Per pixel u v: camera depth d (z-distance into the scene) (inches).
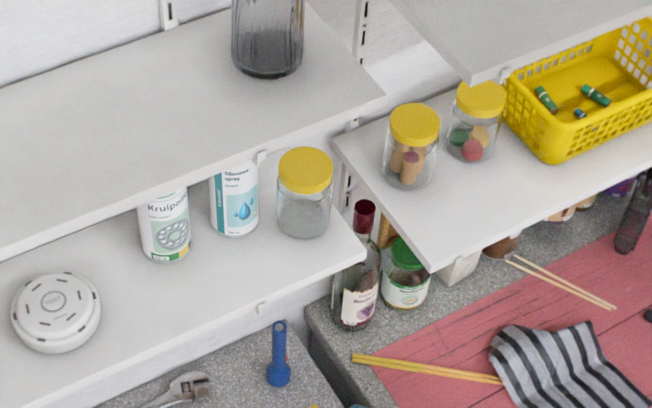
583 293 71.70
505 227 53.60
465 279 72.12
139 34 44.79
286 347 68.35
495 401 65.88
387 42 54.55
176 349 65.43
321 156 49.59
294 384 66.57
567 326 69.85
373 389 66.15
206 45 44.22
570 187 55.61
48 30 41.91
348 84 43.04
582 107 59.45
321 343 69.68
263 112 41.76
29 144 40.07
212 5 45.90
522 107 55.54
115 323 47.80
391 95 58.19
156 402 64.78
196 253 50.64
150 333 47.55
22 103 41.51
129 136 40.58
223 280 49.68
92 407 65.02
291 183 48.40
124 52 43.72
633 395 66.30
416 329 69.26
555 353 66.32
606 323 70.14
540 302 71.05
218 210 50.04
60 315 46.30
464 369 67.33
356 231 61.64
